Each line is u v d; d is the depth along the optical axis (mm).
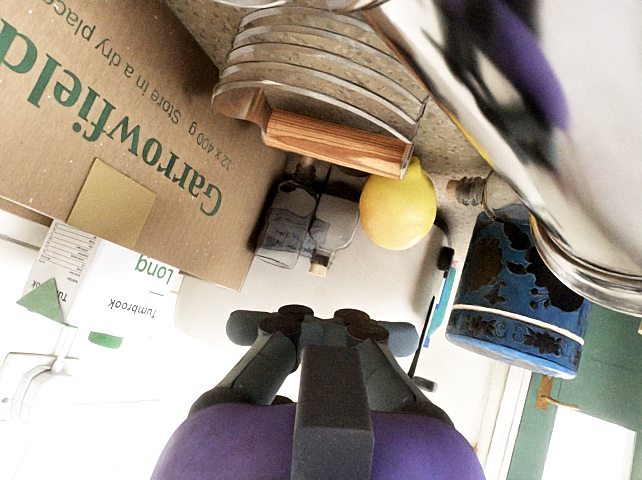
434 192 324
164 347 631
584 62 79
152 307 372
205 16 247
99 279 318
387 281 389
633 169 94
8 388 413
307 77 272
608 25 74
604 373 1706
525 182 116
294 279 414
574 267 145
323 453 78
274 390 145
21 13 183
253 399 132
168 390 677
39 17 189
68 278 313
